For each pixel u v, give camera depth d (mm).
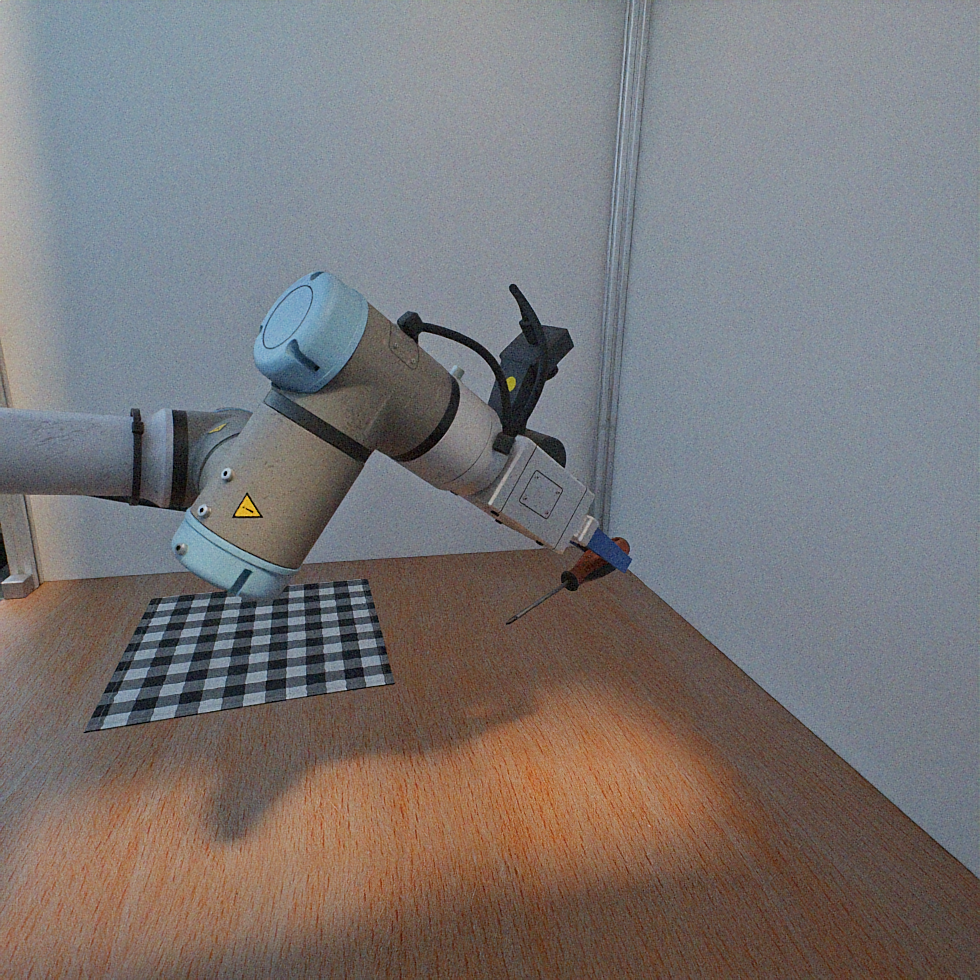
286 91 912
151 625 876
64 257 905
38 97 855
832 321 632
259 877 497
